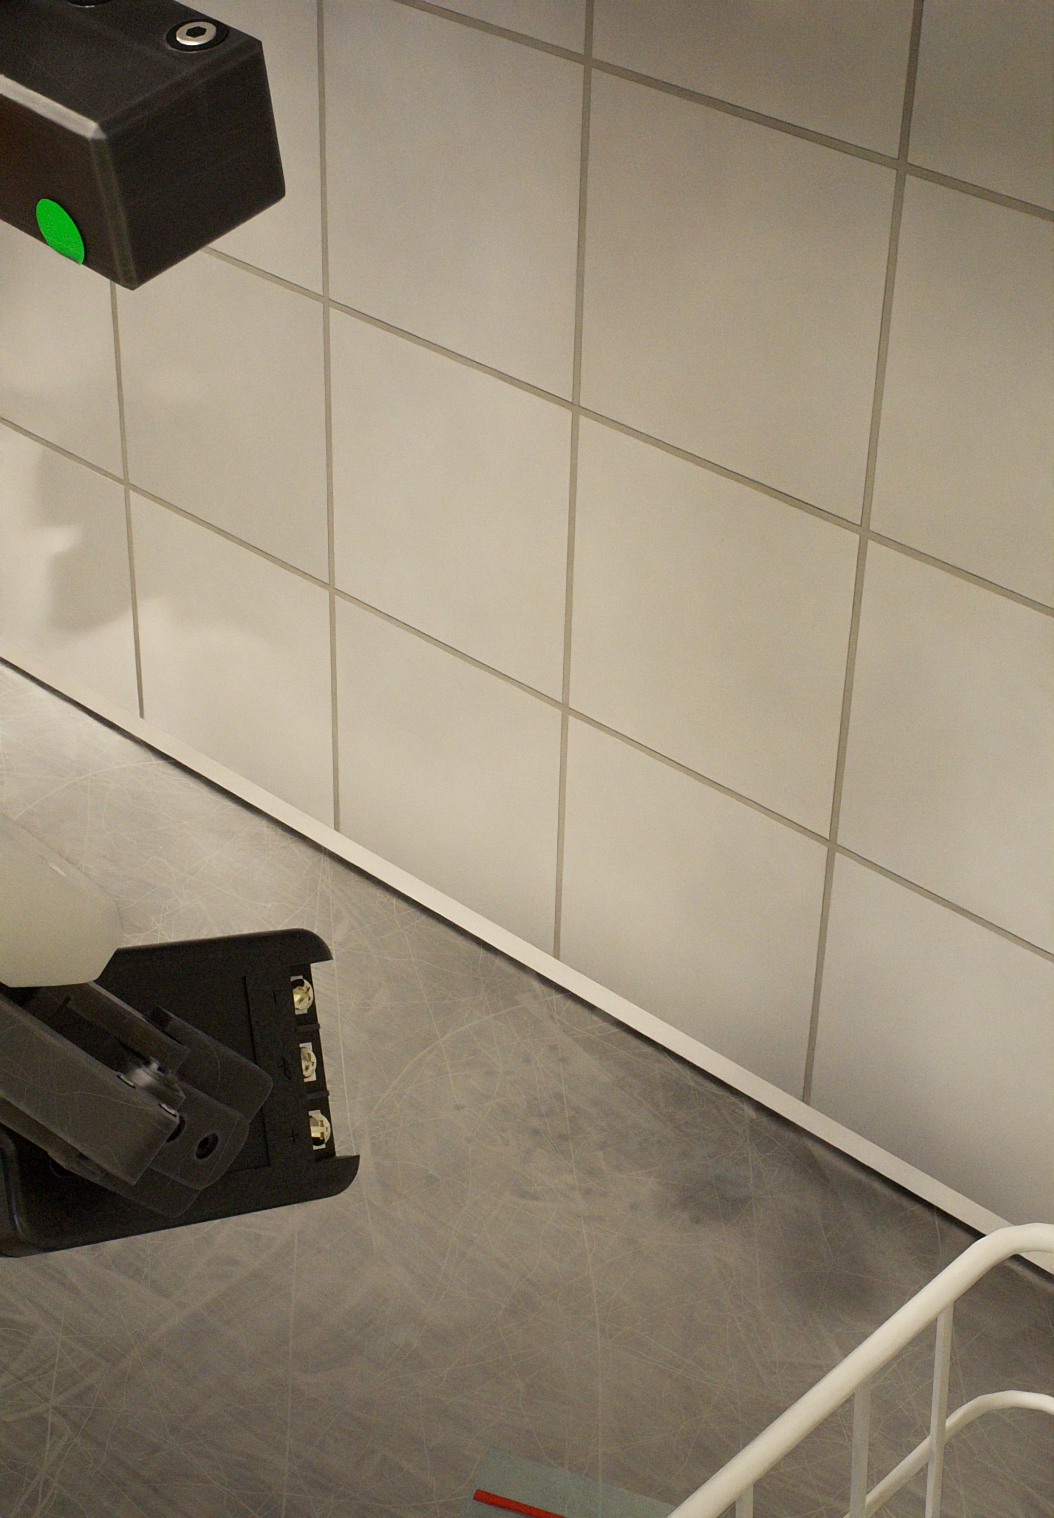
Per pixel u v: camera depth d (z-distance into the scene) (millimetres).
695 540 751
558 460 776
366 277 801
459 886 890
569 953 864
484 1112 819
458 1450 709
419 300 789
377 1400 723
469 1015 857
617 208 721
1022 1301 759
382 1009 858
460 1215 782
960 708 709
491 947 886
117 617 965
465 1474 703
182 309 868
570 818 837
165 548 927
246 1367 731
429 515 825
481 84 737
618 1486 701
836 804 755
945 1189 787
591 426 761
